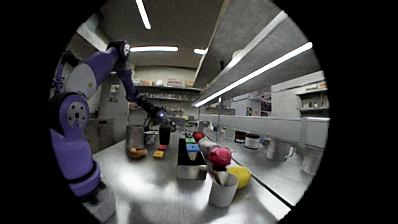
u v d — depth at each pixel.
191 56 2.831
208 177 0.286
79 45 0.709
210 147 0.439
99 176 0.107
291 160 0.308
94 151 1.146
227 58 0.691
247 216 0.109
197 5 1.017
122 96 1.944
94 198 0.073
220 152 0.348
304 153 0.299
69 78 0.073
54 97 0.051
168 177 0.272
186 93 3.621
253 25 0.305
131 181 0.214
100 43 0.874
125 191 0.168
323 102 0.764
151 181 0.237
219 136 0.743
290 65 0.162
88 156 0.100
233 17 0.297
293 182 0.155
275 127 0.239
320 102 0.861
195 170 0.268
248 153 0.500
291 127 0.177
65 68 0.666
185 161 0.349
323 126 0.073
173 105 3.578
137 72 3.466
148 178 0.249
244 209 0.132
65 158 0.053
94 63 0.114
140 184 0.212
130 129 0.440
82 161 0.082
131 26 1.415
